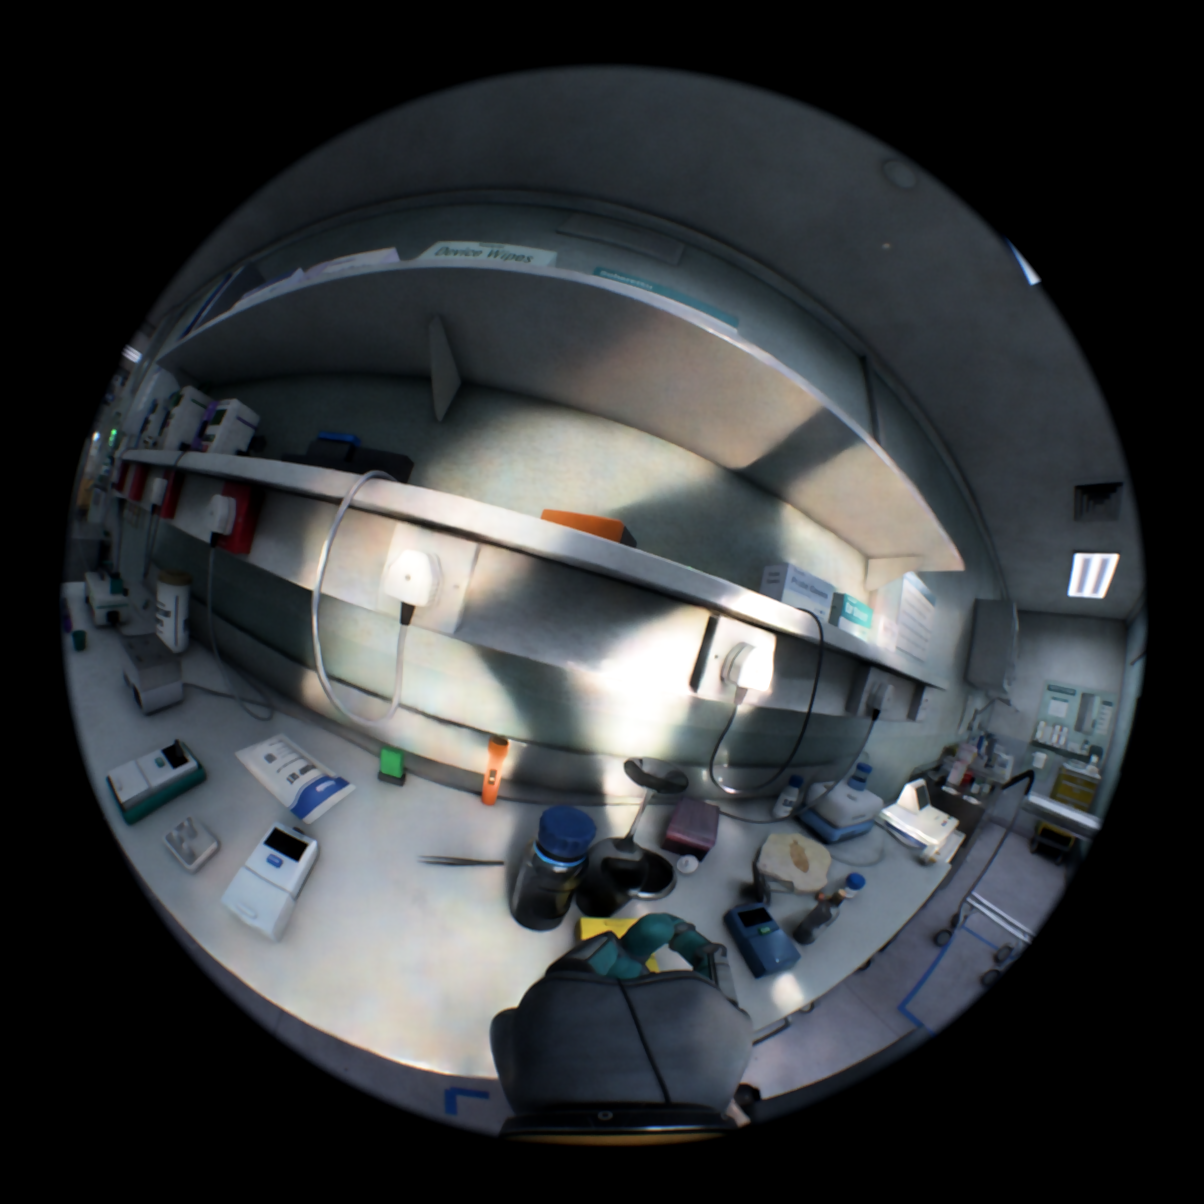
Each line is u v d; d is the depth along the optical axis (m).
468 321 0.306
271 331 0.190
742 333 0.601
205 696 0.227
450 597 0.248
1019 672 1.322
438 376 0.387
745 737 0.647
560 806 0.262
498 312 0.290
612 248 0.511
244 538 0.195
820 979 0.113
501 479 0.513
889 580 0.629
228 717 0.243
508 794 0.478
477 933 0.186
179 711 0.146
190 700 0.186
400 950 0.123
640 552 0.260
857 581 0.708
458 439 0.491
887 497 0.417
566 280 0.229
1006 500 0.742
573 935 0.219
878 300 0.447
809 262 0.467
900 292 0.342
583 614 0.300
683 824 0.426
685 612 0.321
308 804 0.229
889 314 0.472
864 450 0.344
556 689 0.553
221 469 0.151
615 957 0.079
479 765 0.511
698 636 0.326
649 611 0.313
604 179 0.338
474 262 0.201
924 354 0.516
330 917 0.111
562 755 0.541
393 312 0.263
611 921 0.231
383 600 0.234
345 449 0.316
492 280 0.228
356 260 0.189
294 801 0.218
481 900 0.236
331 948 0.078
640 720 0.589
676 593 0.283
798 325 0.650
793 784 0.553
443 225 0.385
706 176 0.255
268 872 0.096
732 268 0.592
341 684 0.449
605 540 0.254
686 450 0.580
